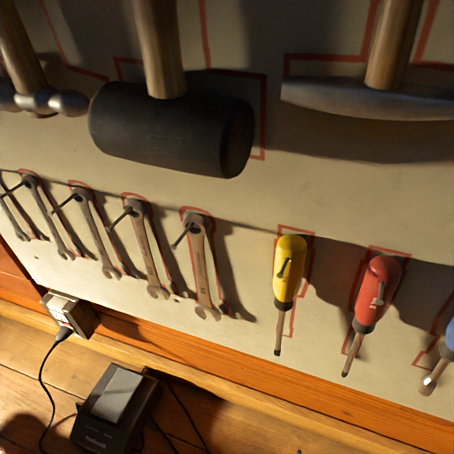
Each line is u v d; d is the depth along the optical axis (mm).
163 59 233
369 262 345
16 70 286
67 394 841
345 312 413
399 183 276
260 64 250
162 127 247
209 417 795
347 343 457
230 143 242
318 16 218
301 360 532
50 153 401
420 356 420
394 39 189
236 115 240
